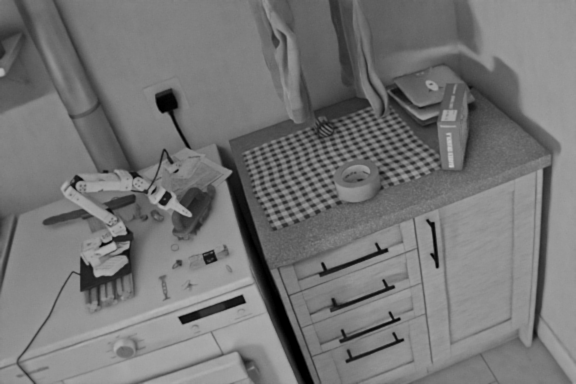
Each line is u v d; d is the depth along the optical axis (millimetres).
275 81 1558
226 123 1866
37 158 1763
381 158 1591
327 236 1394
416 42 1867
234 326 1335
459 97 1464
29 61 1588
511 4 1463
